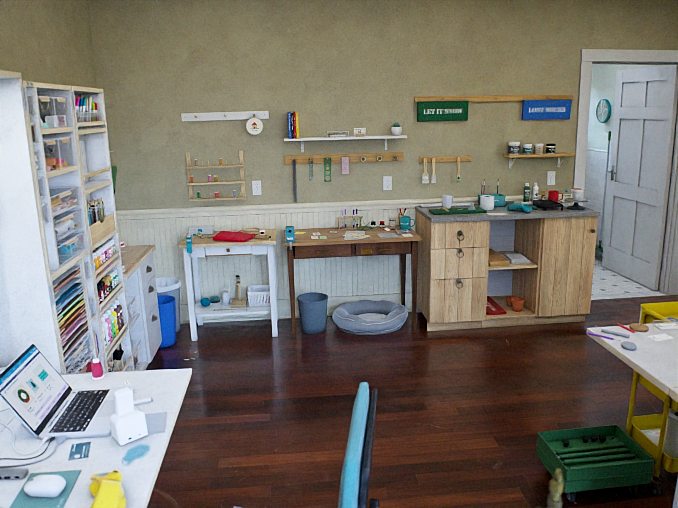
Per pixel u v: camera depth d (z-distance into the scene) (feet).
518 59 14.768
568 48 14.819
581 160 15.513
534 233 14.435
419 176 15.249
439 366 12.579
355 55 14.369
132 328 12.125
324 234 14.455
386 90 14.644
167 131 14.370
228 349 13.740
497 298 15.889
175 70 14.046
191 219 14.947
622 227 18.693
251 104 14.412
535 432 9.897
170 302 13.742
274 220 15.160
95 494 4.591
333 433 10.058
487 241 14.020
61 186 7.850
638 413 10.370
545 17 14.578
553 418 10.325
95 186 8.512
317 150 14.838
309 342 14.059
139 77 14.002
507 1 14.398
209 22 13.859
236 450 9.597
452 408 10.797
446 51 14.553
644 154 17.343
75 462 5.093
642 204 17.587
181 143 14.472
